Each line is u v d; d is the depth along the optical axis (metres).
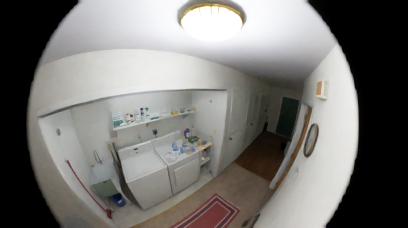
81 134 1.159
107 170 1.486
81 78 0.469
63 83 0.363
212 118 2.228
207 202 1.754
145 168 1.454
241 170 2.565
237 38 0.533
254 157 3.042
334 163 0.146
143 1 0.196
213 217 1.434
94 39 0.325
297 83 1.581
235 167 2.700
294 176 0.570
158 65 0.878
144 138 2.042
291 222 0.239
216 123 2.173
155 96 1.966
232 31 0.351
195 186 2.160
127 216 1.272
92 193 0.967
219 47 0.755
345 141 0.106
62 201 0.359
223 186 2.125
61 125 0.660
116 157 1.702
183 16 0.309
